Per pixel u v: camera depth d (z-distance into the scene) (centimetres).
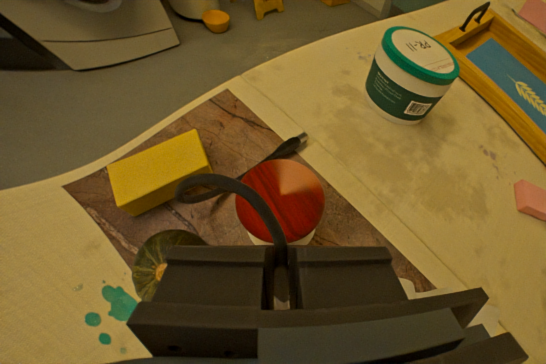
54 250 17.9
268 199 17.7
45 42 101.3
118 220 19.6
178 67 127.6
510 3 68.5
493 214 31.2
